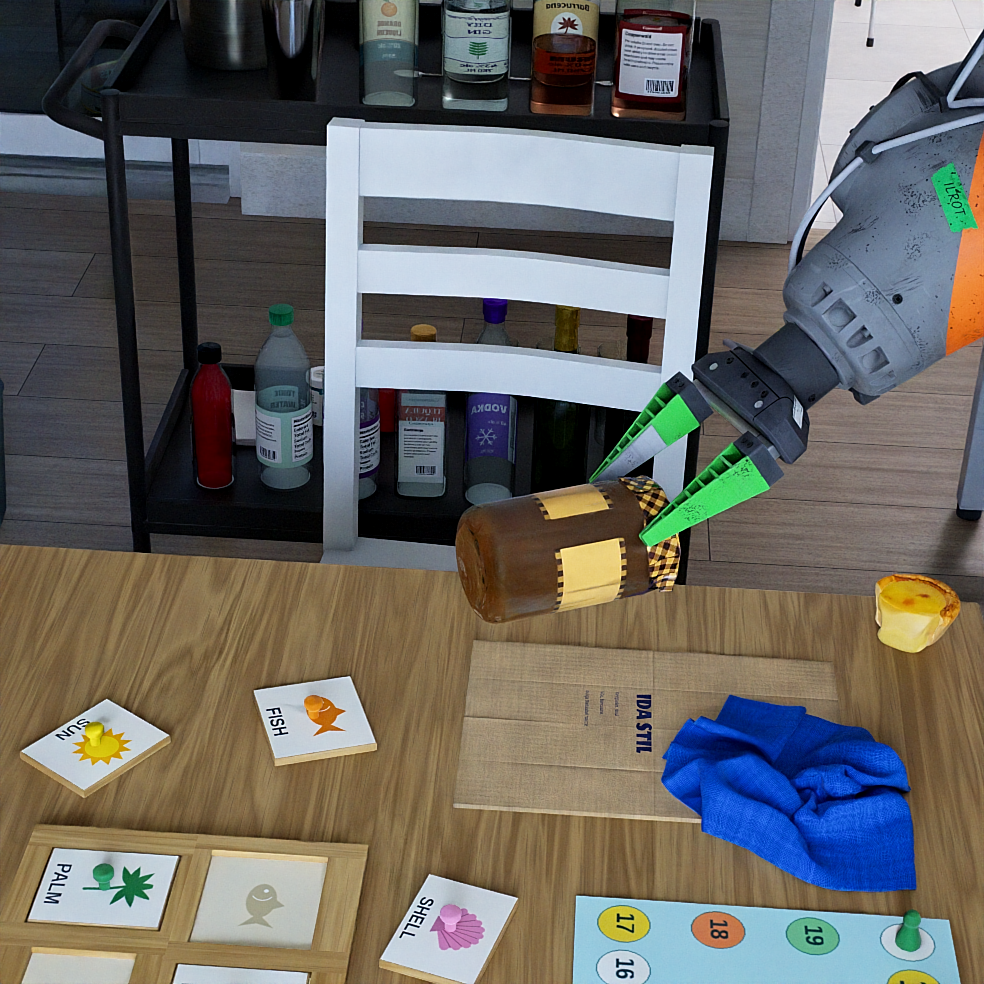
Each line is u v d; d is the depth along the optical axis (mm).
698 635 1715
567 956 1386
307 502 2885
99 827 1484
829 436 3543
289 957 1362
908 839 1480
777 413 1232
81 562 1780
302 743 1563
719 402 1293
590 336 3842
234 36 2658
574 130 2493
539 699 1625
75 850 1444
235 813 1502
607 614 1737
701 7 4000
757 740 1557
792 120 4091
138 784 1527
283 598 1742
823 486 3397
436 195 2178
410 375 2260
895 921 1421
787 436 1232
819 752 1558
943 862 1480
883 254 1234
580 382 2240
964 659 1697
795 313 1266
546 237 4223
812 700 1635
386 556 2342
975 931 1419
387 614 1727
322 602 1739
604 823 1505
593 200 2158
